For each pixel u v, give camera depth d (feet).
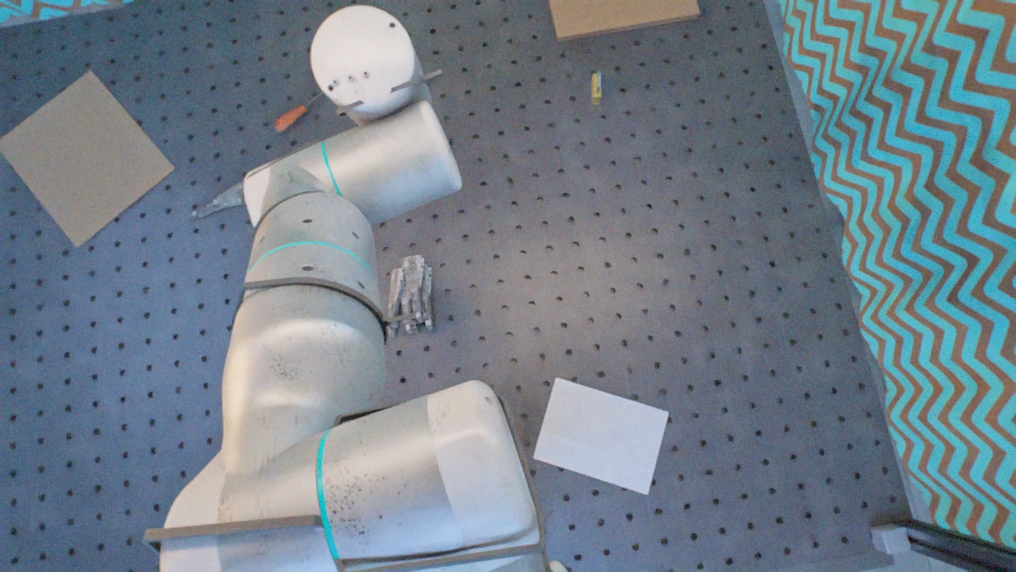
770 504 3.177
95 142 3.627
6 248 3.507
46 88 3.716
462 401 0.946
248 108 3.673
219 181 3.620
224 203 3.512
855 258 3.324
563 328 3.418
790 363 3.326
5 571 3.145
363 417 1.025
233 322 1.304
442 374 3.333
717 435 3.252
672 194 3.533
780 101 3.647
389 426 0.940
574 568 3.123
